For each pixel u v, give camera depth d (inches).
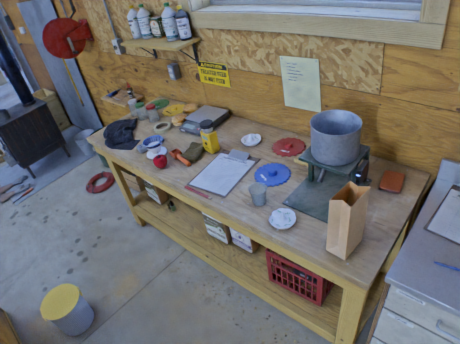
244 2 67.07
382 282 66.79
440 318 38.25
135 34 82.53
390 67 48.83
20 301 88.64
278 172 60.67
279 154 65.33
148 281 88.59
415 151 53.92
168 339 74.18
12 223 118.51
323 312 64.08
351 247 43.56
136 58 97.17
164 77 92.91
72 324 74.88
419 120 50.39
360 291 43.26
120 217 111.65
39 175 142.81
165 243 98.97
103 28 100.16
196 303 80.99
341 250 43.33
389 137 56.02
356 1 52.03
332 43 53.26
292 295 68.45
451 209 46.65
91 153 148.84
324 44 54.38
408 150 54.77
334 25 50.45
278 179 59.10
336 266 43.09
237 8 64.69
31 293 90.49
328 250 45.19
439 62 43.38
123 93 111.70
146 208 98.79
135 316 80.32
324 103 61.61
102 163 141.97
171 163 69.15
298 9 56.03
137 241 101.39
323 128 52.54
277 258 64.50
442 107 46.61
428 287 38.00
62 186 132.95
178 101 93.96
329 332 60.53
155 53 88.52
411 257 41.86
